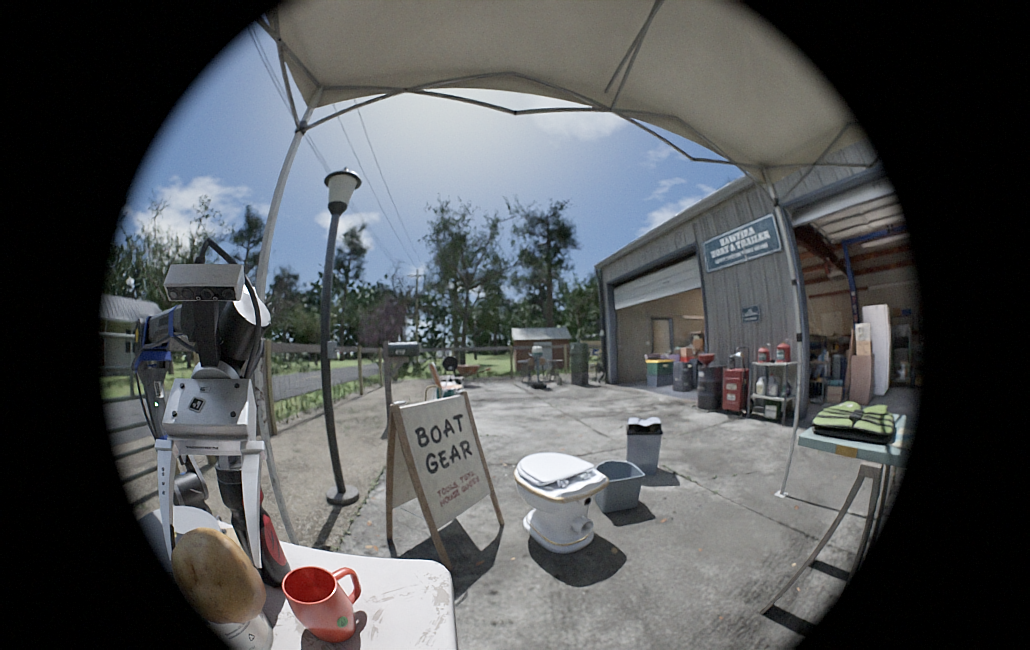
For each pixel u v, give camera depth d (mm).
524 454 2994
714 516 1317
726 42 525
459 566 1189
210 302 158
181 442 119
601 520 1589
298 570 214
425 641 214
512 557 1280
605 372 8824
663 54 751
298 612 155
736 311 3877
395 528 1497
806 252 5532
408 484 1451
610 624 720
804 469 1377
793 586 456
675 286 5744
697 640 479
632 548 1235
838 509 700
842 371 2690
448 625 252
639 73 904
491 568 1183
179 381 143
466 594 973
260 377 752
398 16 558
